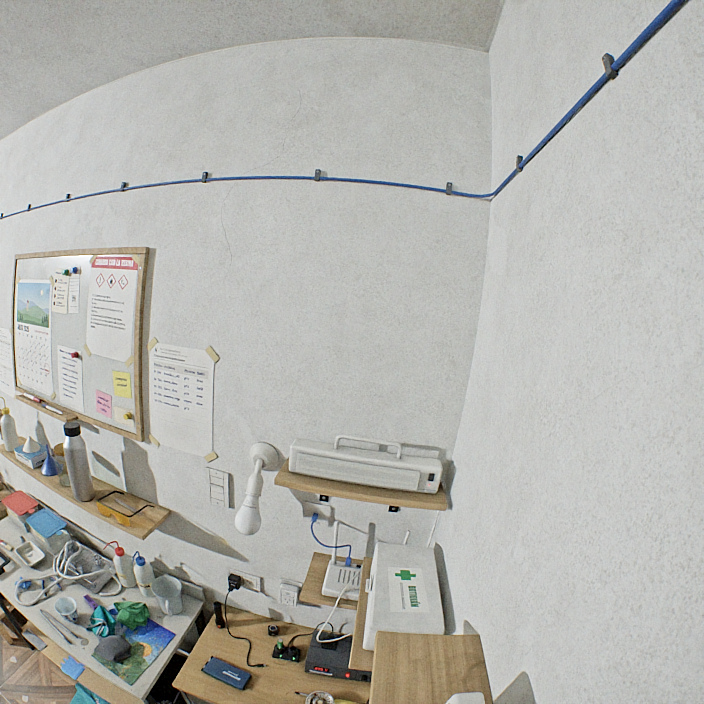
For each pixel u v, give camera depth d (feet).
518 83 1.425
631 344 0.678
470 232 2.229
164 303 2.608
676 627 0.252
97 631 1.976
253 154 2.340
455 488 2.193
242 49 2.192
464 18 1.620
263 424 2.632
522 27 1.168
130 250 2.527
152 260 2.572
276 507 2.735
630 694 0.243
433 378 2.410
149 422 2.797
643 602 0.381
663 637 0.269
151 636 2.261
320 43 2.113
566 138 0.993
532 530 1.017
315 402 2.549
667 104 0.393
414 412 2.463
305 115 2.243
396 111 2.154
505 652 0.834
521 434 1.330
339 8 1.729
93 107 2.446
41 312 2.812
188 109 2.340
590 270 0.907
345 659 2.311
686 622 0.235
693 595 0.256
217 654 2.313
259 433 2.649
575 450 0.882
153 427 2.792
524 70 1.297
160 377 2.704
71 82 2.149
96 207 2.587
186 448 2.768
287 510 2.725
